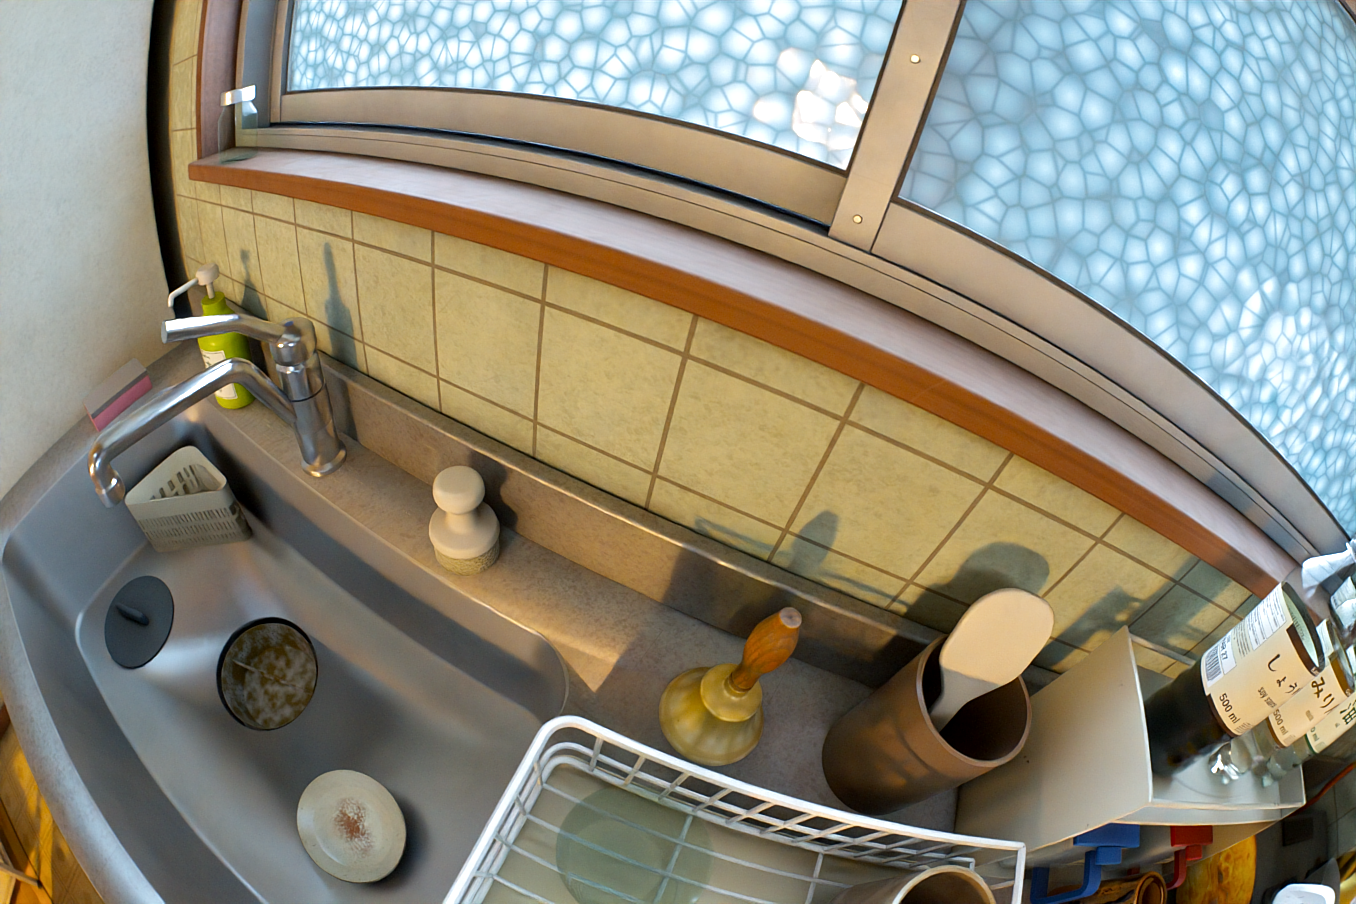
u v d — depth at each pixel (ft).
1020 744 0.773
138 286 1.326
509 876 0.758
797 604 1.199
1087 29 0.520
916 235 0.884
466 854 1.148
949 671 0.910
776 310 0.789
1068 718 0.833
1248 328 0.657
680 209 0.981
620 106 1.049
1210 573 0.778
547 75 1.041
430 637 1.557
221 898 0.549
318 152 1.136
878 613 1.177
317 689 1.373
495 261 1.005
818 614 1.196
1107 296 0.810
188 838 0.681
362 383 1.352
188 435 1.587
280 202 1.113
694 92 0.982
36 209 0.544
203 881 0.547
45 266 0.716
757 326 0.815
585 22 0.932
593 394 1.123
